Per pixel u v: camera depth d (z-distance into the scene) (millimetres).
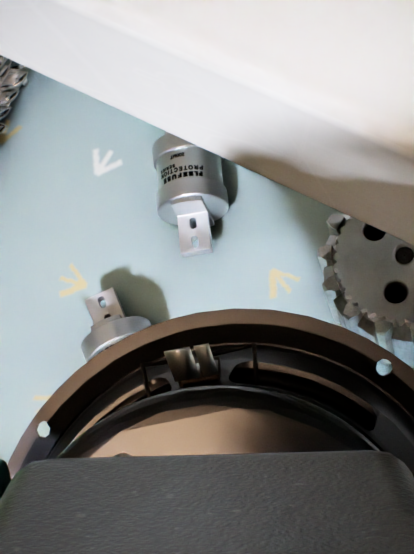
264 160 109
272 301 464
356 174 99
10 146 509
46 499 81
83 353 450
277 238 472
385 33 92
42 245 491
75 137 504
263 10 95
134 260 481
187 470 87
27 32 112
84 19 101
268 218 476
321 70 92
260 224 475
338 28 93
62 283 483
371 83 91
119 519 77
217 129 108
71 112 508
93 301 460
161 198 459
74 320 477
